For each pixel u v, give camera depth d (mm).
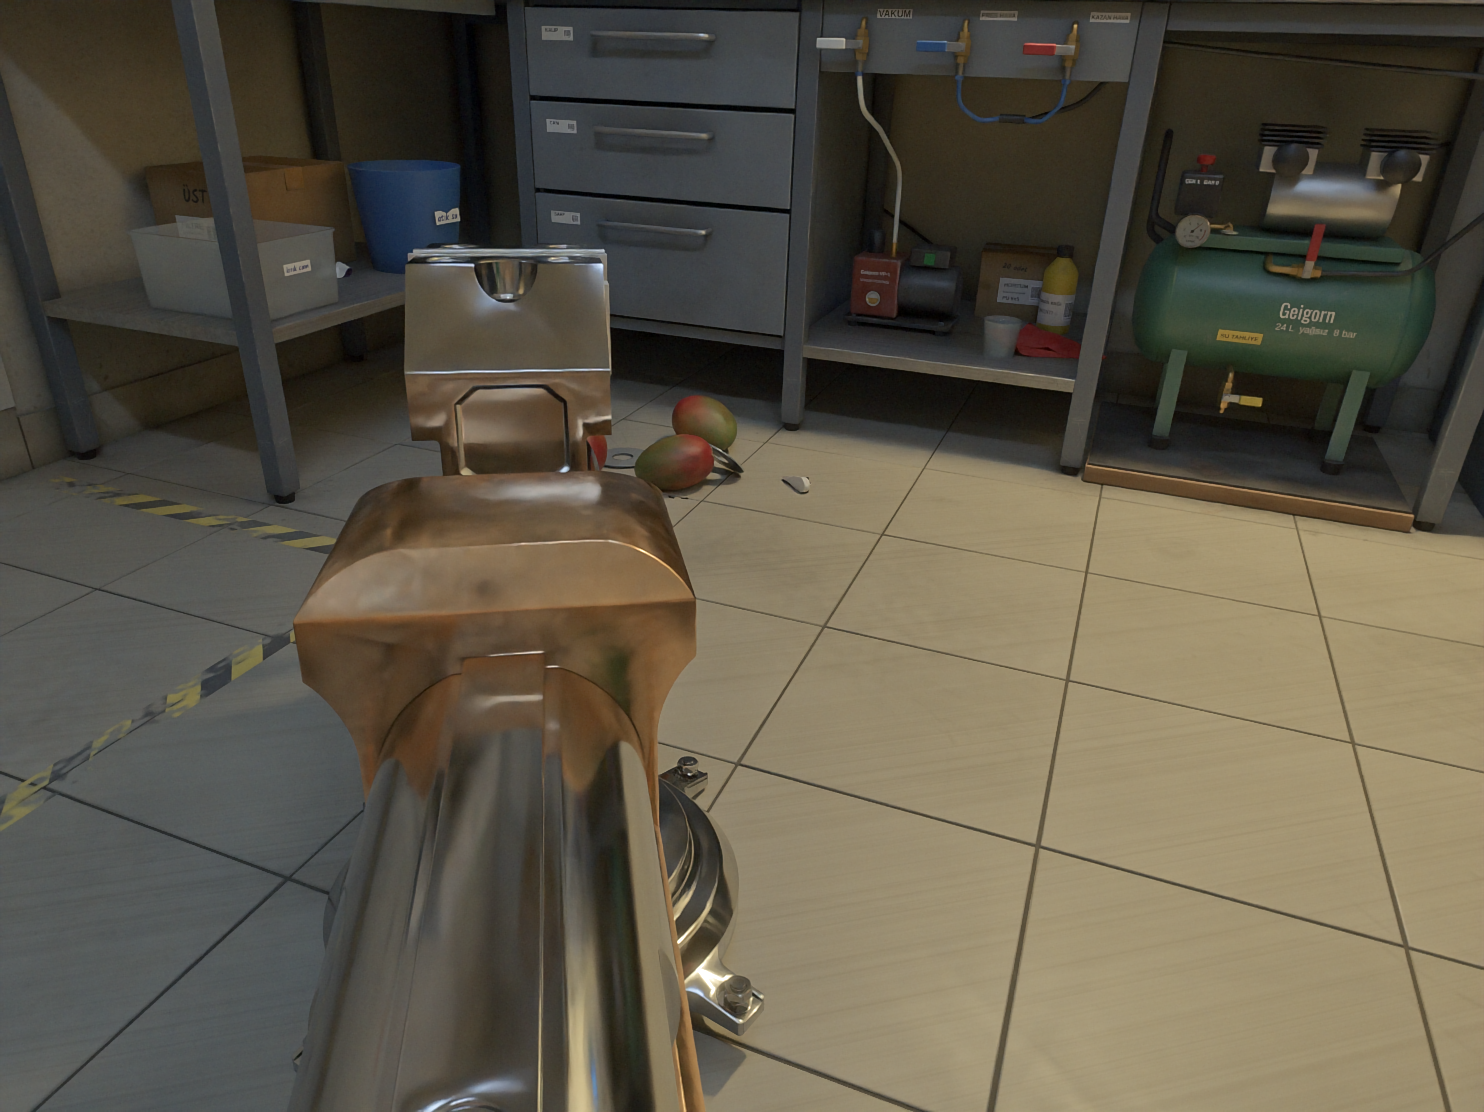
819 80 1851
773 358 2665
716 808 1073
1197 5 1593
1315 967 906
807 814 1069
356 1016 384
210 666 1285
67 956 877
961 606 1485
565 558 614
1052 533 1724
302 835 1019
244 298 1575
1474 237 2089
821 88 1870
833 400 2356
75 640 1333
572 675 624
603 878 462
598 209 2104
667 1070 391
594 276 882
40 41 1727
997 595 1518
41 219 1784
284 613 1411
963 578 1565
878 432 2163
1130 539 1712
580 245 1041
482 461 868
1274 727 1234
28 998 838
